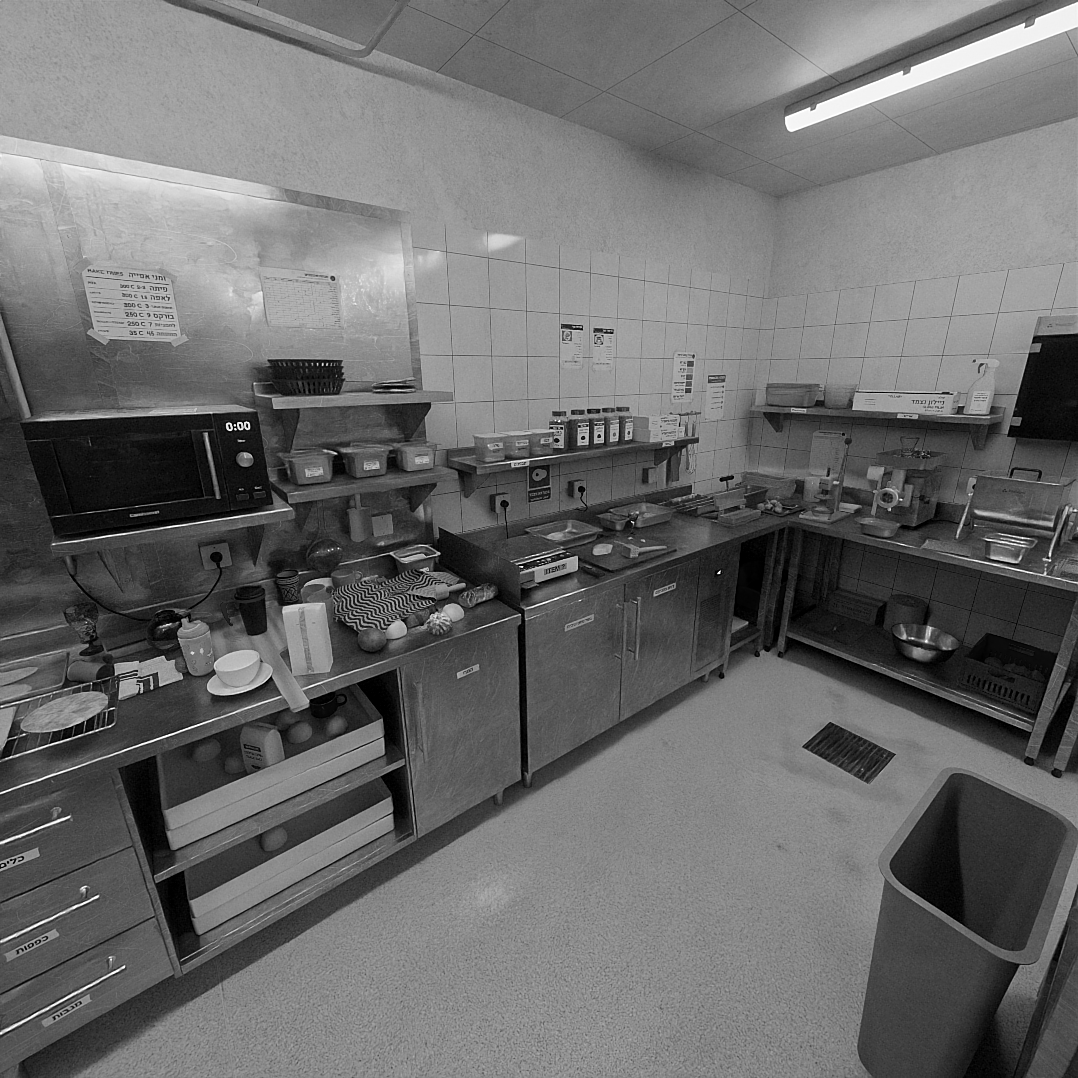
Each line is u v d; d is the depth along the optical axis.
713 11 1.599
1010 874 1.396
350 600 1.900
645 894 1.770
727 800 2.155
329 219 1.811
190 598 1.798
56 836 1.157
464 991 1.497
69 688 1.359
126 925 1.291
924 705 2.754
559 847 1.948
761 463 3.779
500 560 1.943
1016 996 1.475
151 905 1.316
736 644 3.000
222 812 1.434
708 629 2.705
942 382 2.847
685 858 1.900
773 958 1.575
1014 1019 1.423
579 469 2.820
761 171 2.887
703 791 2.202
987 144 2.529
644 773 2.303
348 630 1.727
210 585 1.848
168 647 1.573
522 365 2.440
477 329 2.255
